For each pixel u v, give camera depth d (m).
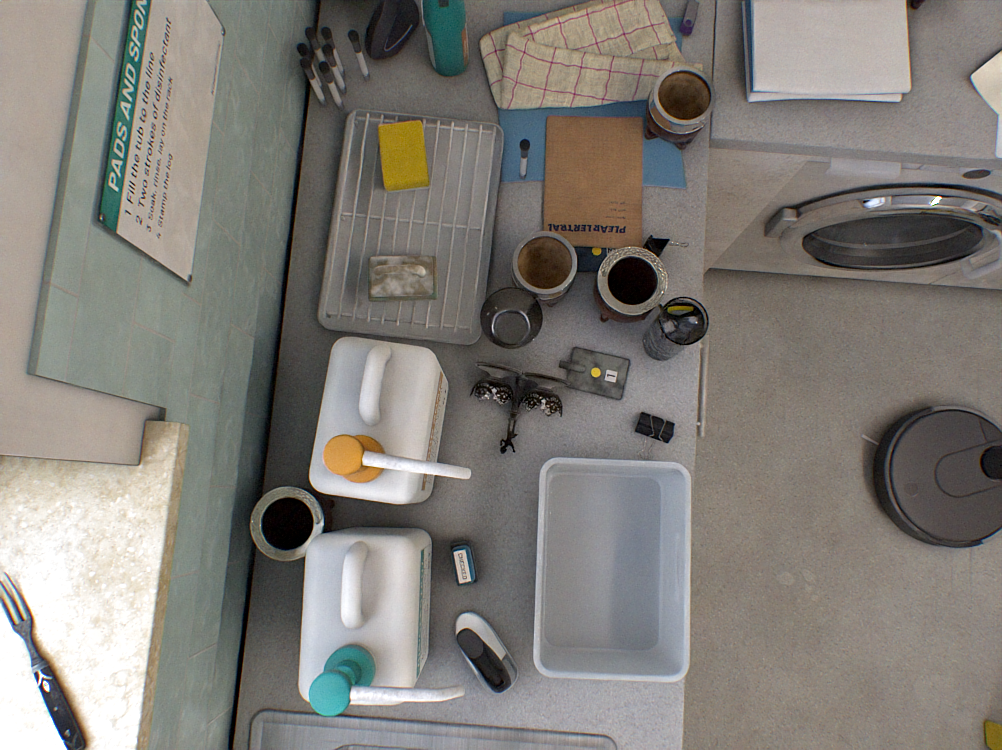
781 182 1.481
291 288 1.237
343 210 1.251
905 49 1.270
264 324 1.163
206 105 0.887
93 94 0.662
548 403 1.153
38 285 0.618
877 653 2.056
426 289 1.173
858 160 1.430
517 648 1.167
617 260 1.133
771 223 1.758
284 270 1.267
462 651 1.151
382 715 1.152
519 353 1.228
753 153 1.371
